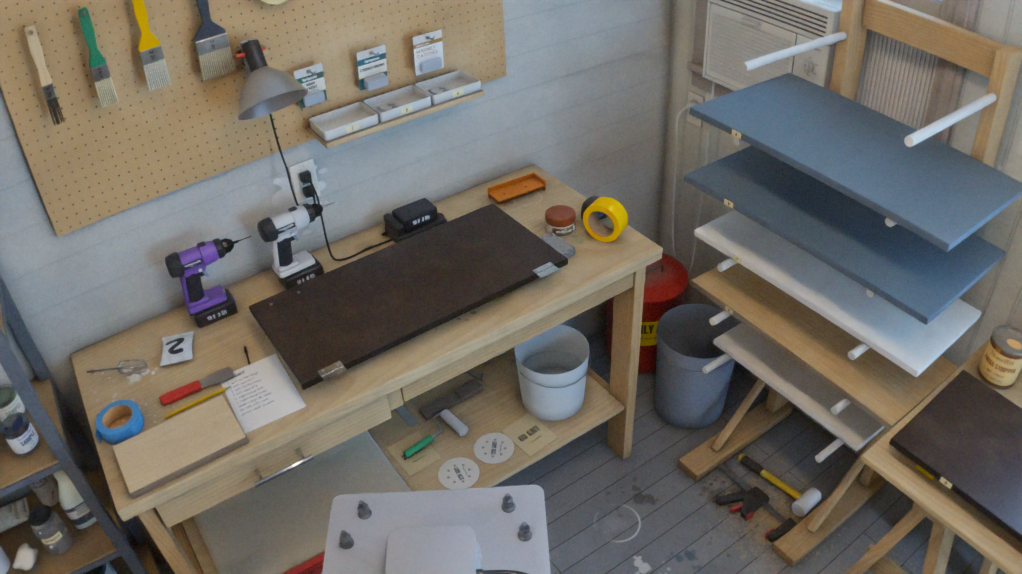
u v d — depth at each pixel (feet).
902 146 5.662
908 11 5.695
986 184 5.201
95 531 6.165
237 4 5.538
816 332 6.796
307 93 5.690
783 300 7.170
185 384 5.824
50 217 5.444
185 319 6.457
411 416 8.193
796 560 7.397
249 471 5.472
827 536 7.678
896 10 5.781
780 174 6.569
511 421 8.091
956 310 5.989
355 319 6.008
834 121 6.006
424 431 8.033
